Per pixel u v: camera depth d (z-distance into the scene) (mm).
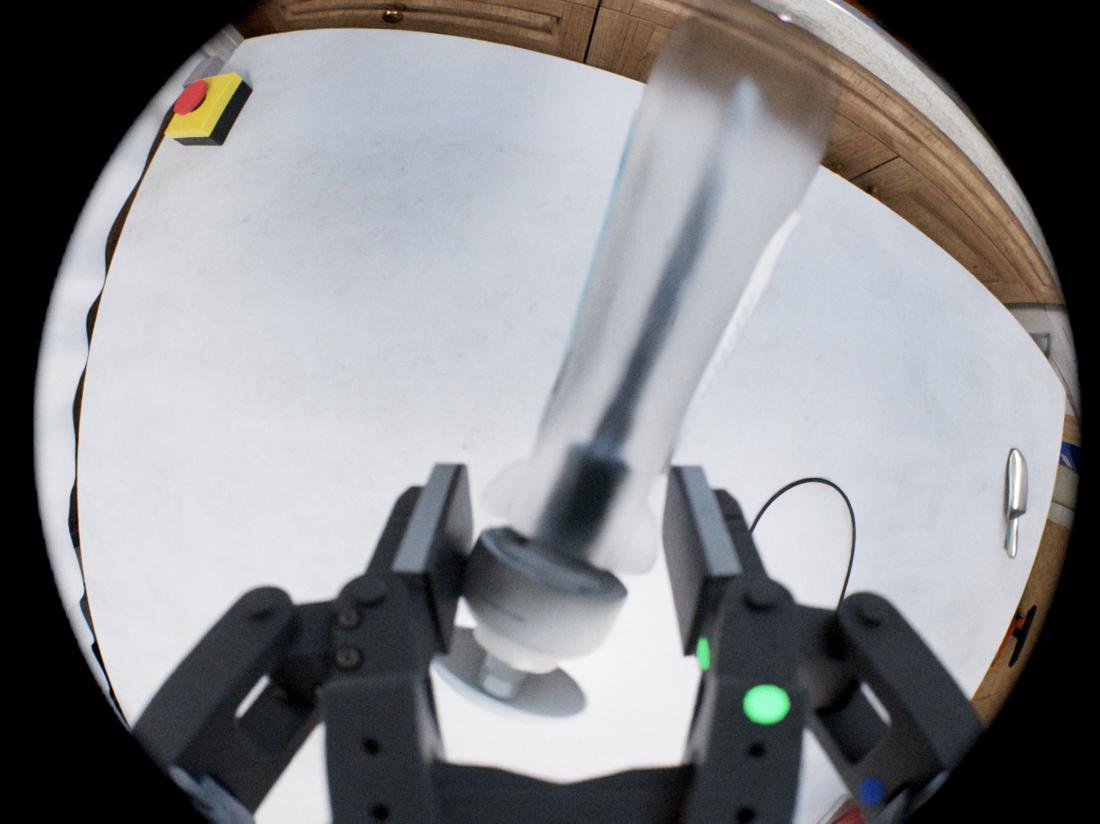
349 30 364
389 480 417
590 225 406
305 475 411
